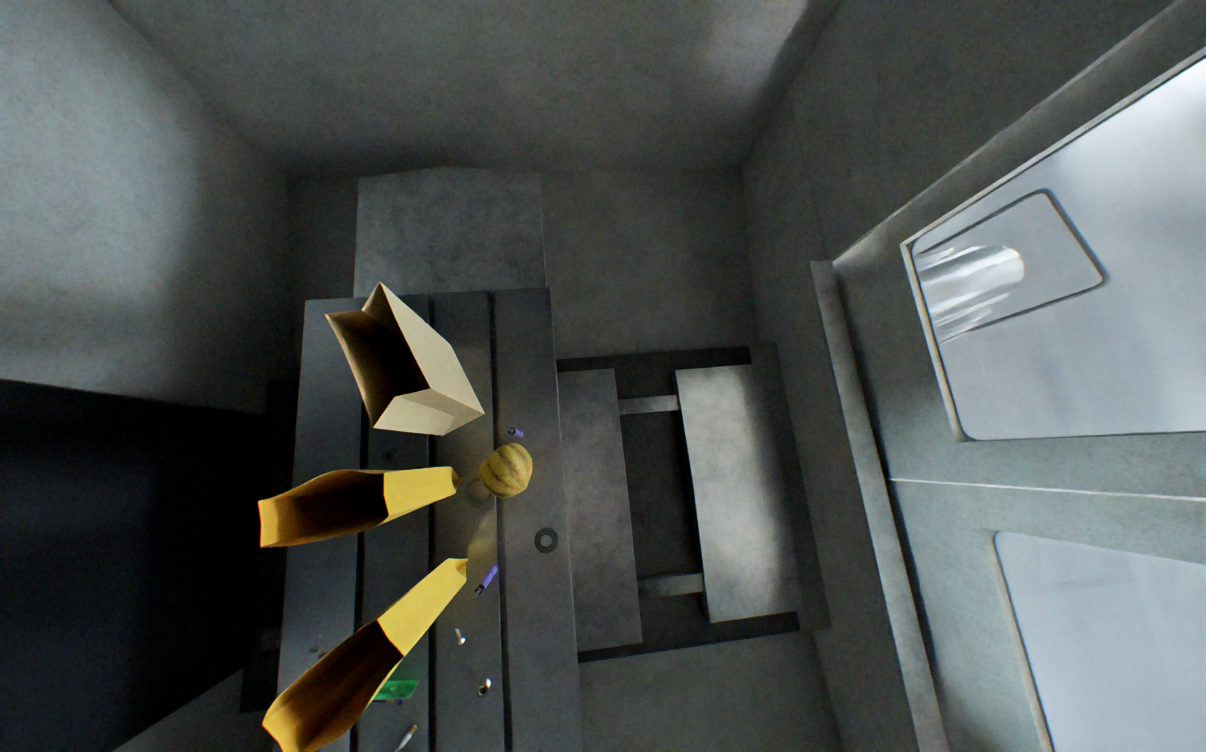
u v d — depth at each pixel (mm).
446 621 662
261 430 966
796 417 1095
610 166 1239
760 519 999
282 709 393
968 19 583
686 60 922
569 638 671
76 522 594
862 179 802
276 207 1110
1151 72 430
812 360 1006
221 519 838
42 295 591
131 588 660
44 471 562
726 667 1051
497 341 775
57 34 633
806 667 1063
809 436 1042
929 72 648
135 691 654
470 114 1009
